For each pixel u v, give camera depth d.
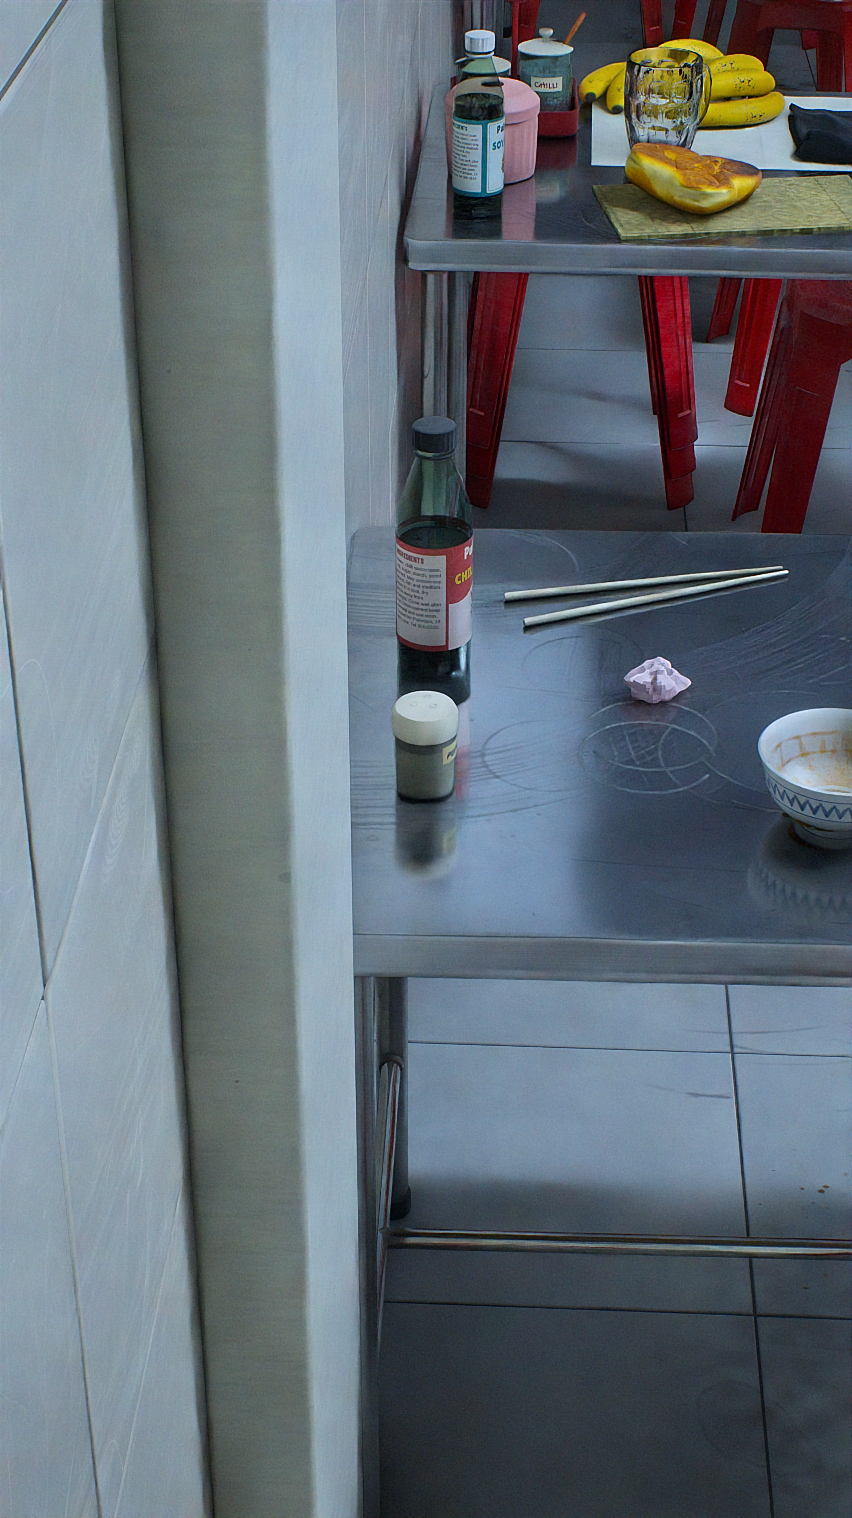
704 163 2.771
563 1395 2.245
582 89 3.114
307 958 1.218
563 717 1.825
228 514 1.049
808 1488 2.153
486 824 1.701
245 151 0.964
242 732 1.107
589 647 1.917
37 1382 0.865
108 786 0.982
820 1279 2.374
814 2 4.705
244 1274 1.285
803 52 6.005
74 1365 0.937
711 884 1.639
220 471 1.039
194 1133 1.236
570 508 3.827
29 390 0.803
